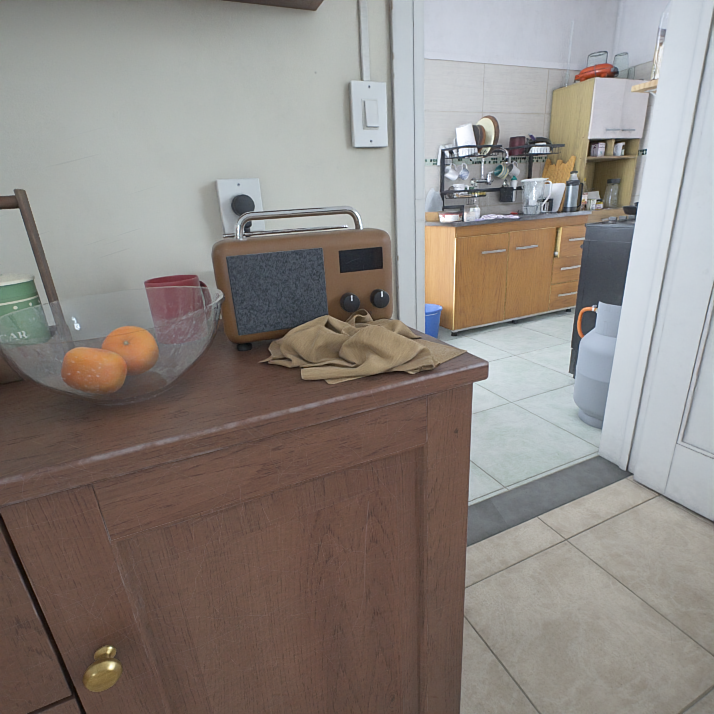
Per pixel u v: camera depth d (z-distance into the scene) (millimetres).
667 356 1391
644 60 3593
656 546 1298
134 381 529
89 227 696
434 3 3041
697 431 1366
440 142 3364
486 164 3593
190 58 685
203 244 774
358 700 635
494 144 3187
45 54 614
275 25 720
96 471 369
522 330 3414
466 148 3104
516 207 3852
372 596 581
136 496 405
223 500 444
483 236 3154
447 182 3493
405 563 593
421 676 692
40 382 545
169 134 704
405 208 903
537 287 3526
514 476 1661
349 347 515
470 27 3200
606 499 1507
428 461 548
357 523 531
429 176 3411
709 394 1314
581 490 1559
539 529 1392
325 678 591
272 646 533
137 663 459
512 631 1074
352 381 487
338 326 591
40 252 563
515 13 3313
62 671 427
